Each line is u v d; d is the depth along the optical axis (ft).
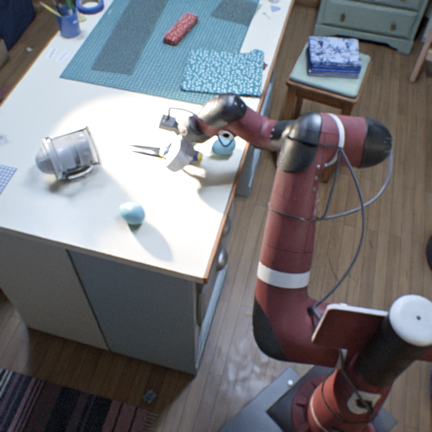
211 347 6.843
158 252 4.295
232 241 7.871
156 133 5.141
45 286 5.530
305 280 3.234
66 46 5.999
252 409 6.314
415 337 2.399
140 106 5.380
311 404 3.870
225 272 7.274
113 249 4.307
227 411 6.340
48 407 6.314
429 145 9.166
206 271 4.191
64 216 4.508
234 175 4.818
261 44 6.061
